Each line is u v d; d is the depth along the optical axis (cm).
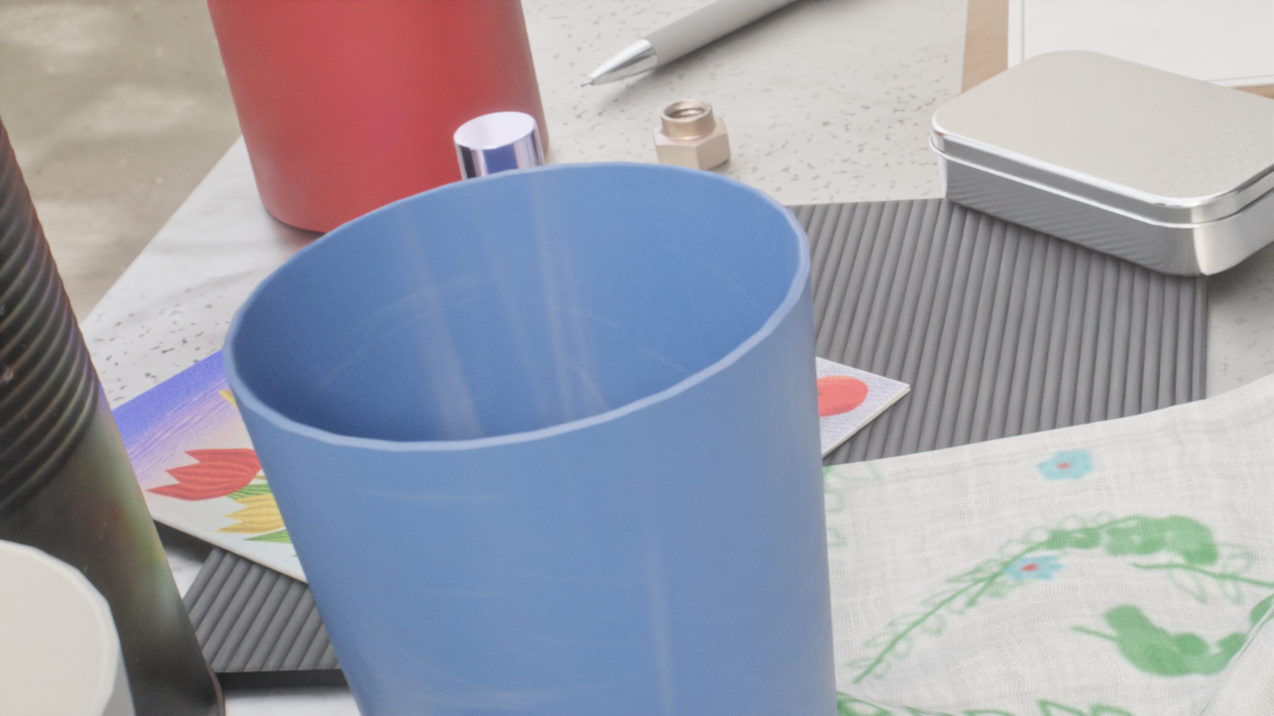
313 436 31.0
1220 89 61.4
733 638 33.6
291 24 61.1
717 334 37.8
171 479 52.9
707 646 33.3
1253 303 56.9
